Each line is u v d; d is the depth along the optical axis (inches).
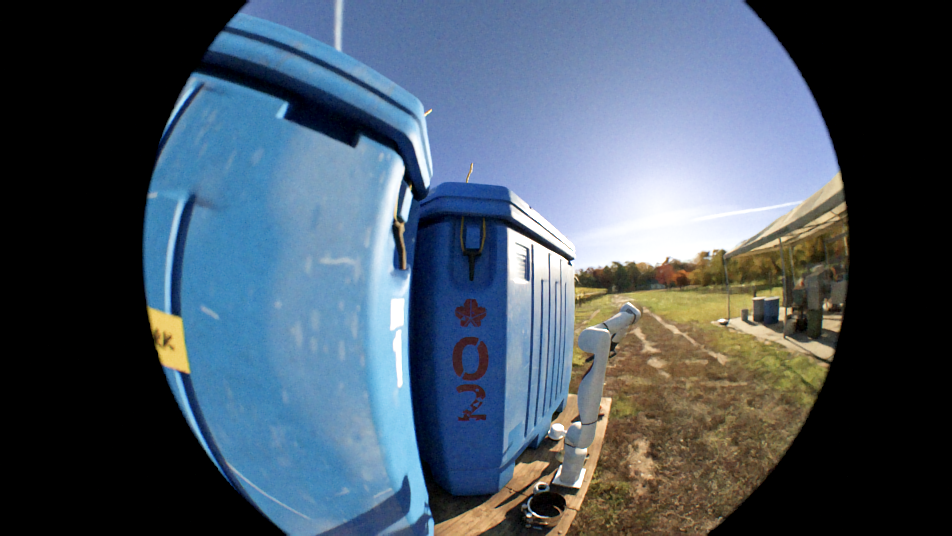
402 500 5.14
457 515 10.43
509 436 19.41
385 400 8.10
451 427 17.46
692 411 36.75
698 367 67.56
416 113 10.61
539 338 28.92
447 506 12.02
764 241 62.87
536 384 27.05
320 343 5.79
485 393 19.23
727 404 26.31
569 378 44.56
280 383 3.63
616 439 40.74
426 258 22.68
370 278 8.47
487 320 21.10
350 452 4.76
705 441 18.61
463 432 17.53
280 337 4.31
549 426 32.64
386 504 4.15
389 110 8.84
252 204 3.70
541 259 32.07
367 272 8.36
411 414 12.48
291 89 4.12
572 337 47.16
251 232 3.73
